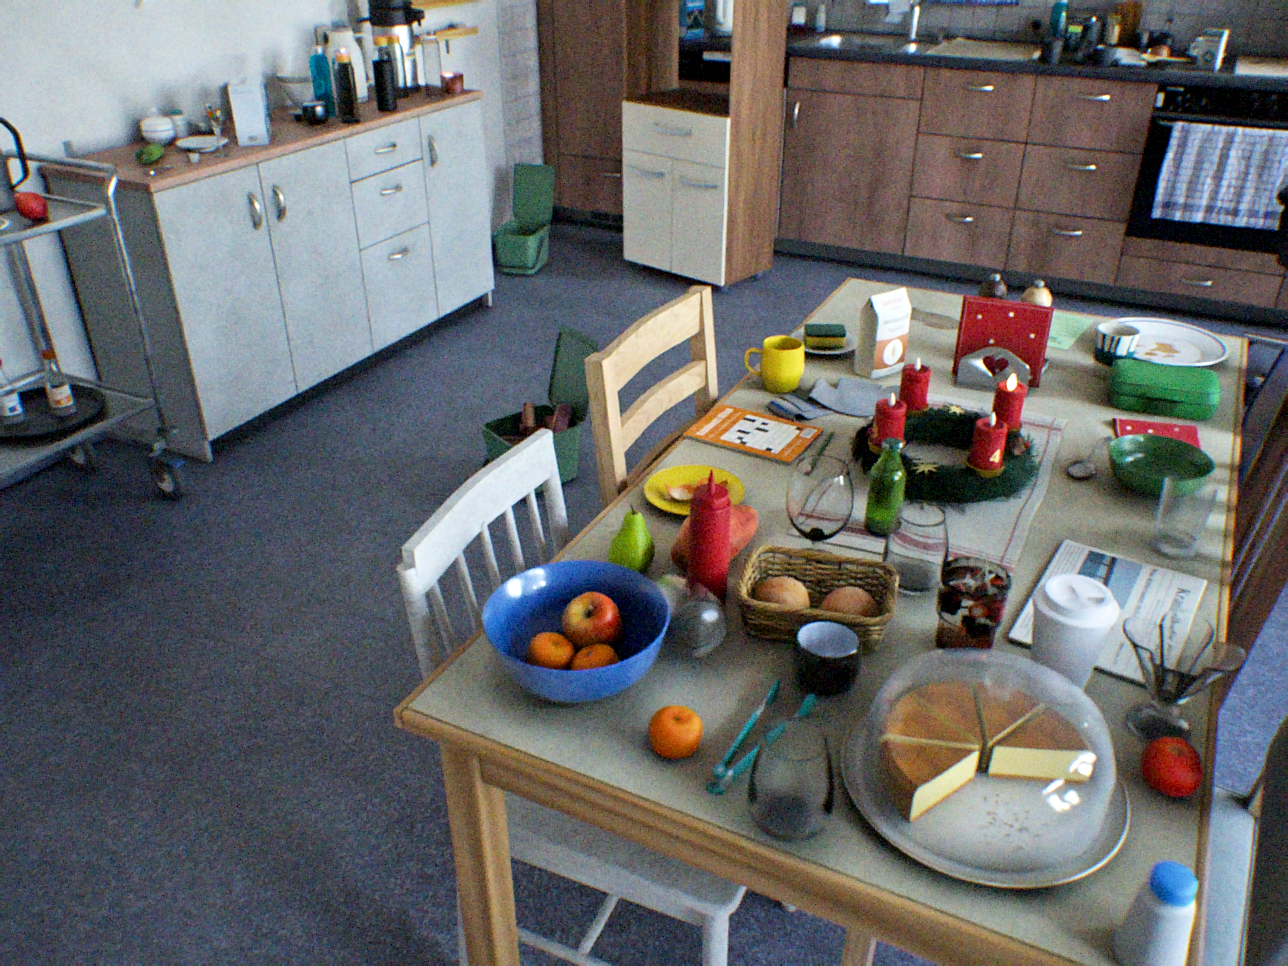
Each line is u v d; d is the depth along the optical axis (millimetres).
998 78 4394
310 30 3970
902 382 1868
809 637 1368
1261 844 1304
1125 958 1008
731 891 1435
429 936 1906
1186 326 2356
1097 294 4686
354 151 3658
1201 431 1970
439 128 4030
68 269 3322
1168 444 1816
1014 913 1065
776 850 1134
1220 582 1558
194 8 3512
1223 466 1855
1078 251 4549
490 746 1269
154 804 2176
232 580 2858
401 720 1327
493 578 1600
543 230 4983
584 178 5476
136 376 3394
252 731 2359
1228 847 1458
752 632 1435
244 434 3577
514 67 5138
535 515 1691
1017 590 1539
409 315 4122
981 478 1713
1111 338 2111
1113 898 1080
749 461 1873
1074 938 1040
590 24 5094
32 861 2051
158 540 3028
